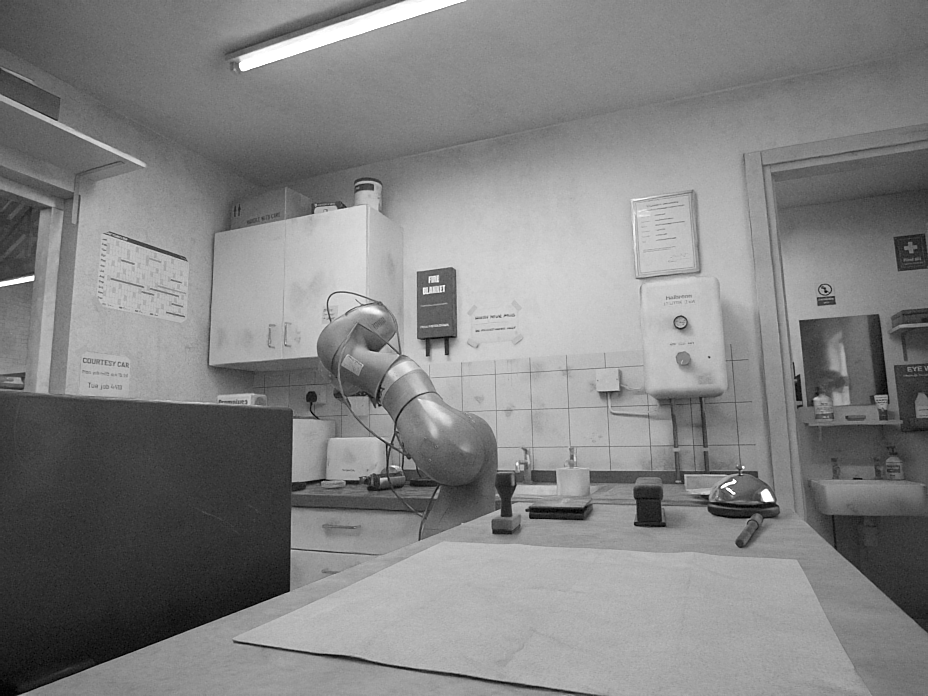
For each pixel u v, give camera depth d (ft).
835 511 9.386
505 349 7.980
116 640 1.331
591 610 1.155
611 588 1.313
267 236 8.457
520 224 8.122
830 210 11.038
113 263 7.326
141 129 7.840
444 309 8.221
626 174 7.642
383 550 6.208
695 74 6.996
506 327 8.005
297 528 6.651
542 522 2.340
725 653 0.914
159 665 0.918
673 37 6.322
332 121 7.934
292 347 8.038
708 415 6.888
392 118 7.891
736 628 1.030
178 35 6.134
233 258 8.656
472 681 0.847
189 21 5.929
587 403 7.444
